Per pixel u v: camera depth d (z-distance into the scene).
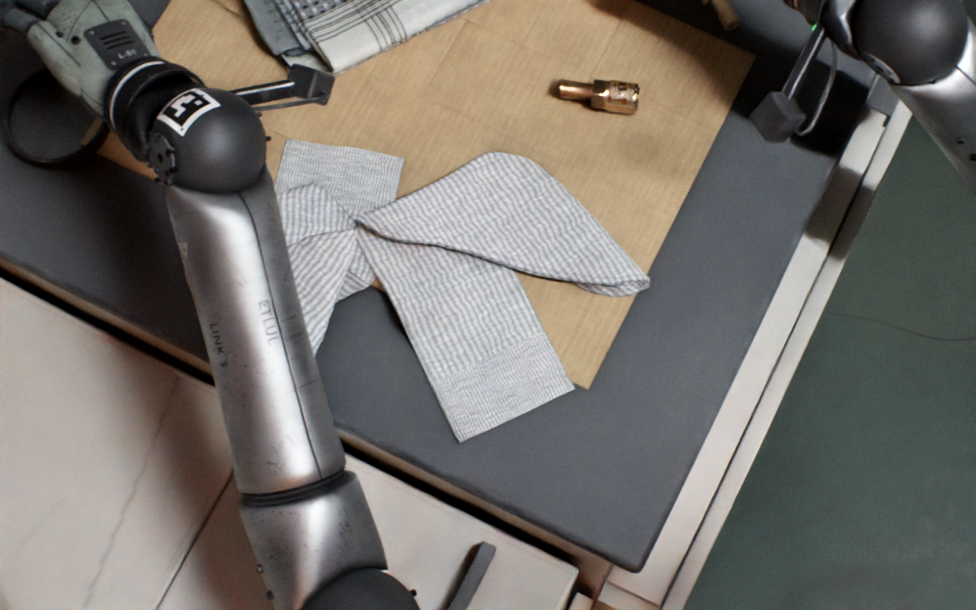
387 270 1.221
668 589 1.417
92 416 1.266
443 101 1.273
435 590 1.229
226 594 1.225
